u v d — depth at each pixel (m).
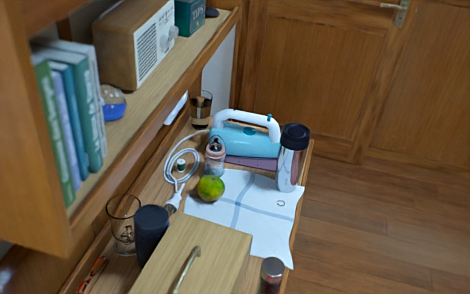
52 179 0.452
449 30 2.194
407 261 2.097
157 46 0.852
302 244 2.129
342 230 2.224
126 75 0.775
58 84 0.491
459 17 2.146
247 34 2.345
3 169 0.453
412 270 2.056
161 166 1.307
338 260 2.068
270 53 2.381
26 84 0.378
